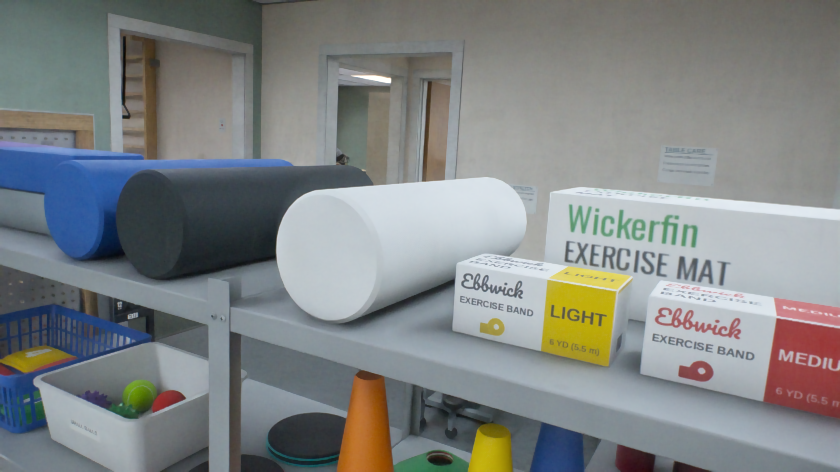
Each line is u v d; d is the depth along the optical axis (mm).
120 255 938
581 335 584
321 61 4267
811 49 2838
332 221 638
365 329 648
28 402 1105
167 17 3815
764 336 507
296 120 4463
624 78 3272
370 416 765
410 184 780
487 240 857
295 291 676
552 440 846
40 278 1532
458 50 3728
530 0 3480
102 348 1548
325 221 643
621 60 3269
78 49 3354
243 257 885
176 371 1246
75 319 1467
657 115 3210
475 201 849
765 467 437
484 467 684
